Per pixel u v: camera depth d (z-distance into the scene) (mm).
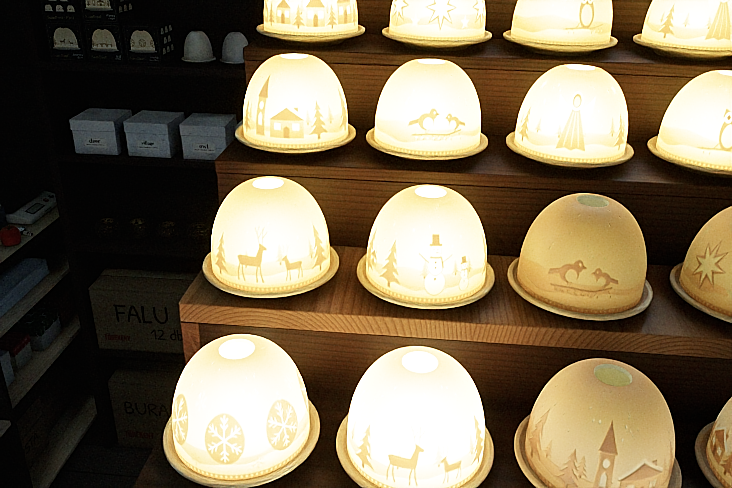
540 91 595
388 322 526
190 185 2271
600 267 499
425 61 620
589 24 650
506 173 593
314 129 602
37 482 2252
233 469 455
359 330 532
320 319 531
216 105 2143
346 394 562
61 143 2029
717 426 479
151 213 2330
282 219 521
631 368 464
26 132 2241
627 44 751
